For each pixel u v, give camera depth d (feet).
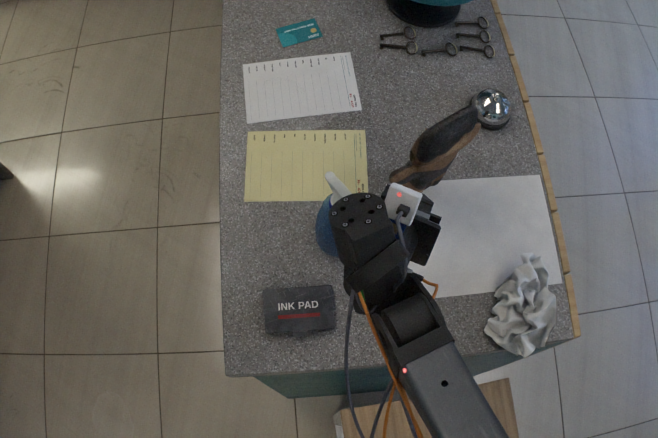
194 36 7.427
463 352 2.880
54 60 7.367
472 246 3.083
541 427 5.613
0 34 7.631
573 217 6.476
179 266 6.285
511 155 3.283
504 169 3.250
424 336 1.737
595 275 6.215
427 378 1.672
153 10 7.634
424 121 3.360
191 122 6.933
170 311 6.103
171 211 6.516
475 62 3.523
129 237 6.407
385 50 3.548
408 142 3.309
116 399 5.745
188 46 7.365
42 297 6.141
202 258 6.319
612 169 6.711
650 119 7.004
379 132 3.332
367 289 1.909
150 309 6.110
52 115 7.025
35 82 7.238
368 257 1.829
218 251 6.347
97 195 6.597
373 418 2.855
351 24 3.626
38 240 6.392
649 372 5.775
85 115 7.007
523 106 3.408
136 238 6.403
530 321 2.800
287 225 3.131
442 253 3.070
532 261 2.941
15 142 6.893
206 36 7.421
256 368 2.859
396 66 3.503
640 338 5.928
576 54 7.367
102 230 6.438
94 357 5.907
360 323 2.941
